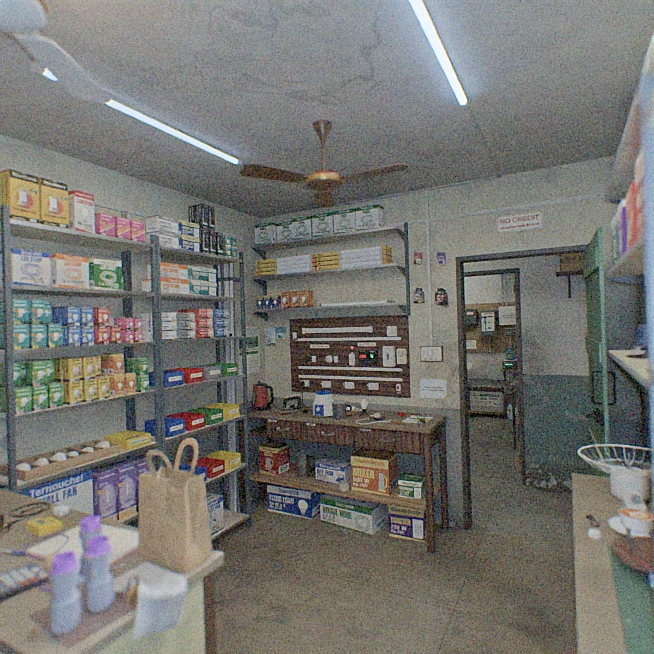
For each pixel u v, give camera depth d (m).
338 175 2.179
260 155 2.633
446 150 2.644
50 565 1.222
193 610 1.215
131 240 2.562
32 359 2.295
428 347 3.380
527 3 1.429
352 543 3.132
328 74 1.800
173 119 2.147
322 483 3.504
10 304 1.995
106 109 2.030
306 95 1.960
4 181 2.048
